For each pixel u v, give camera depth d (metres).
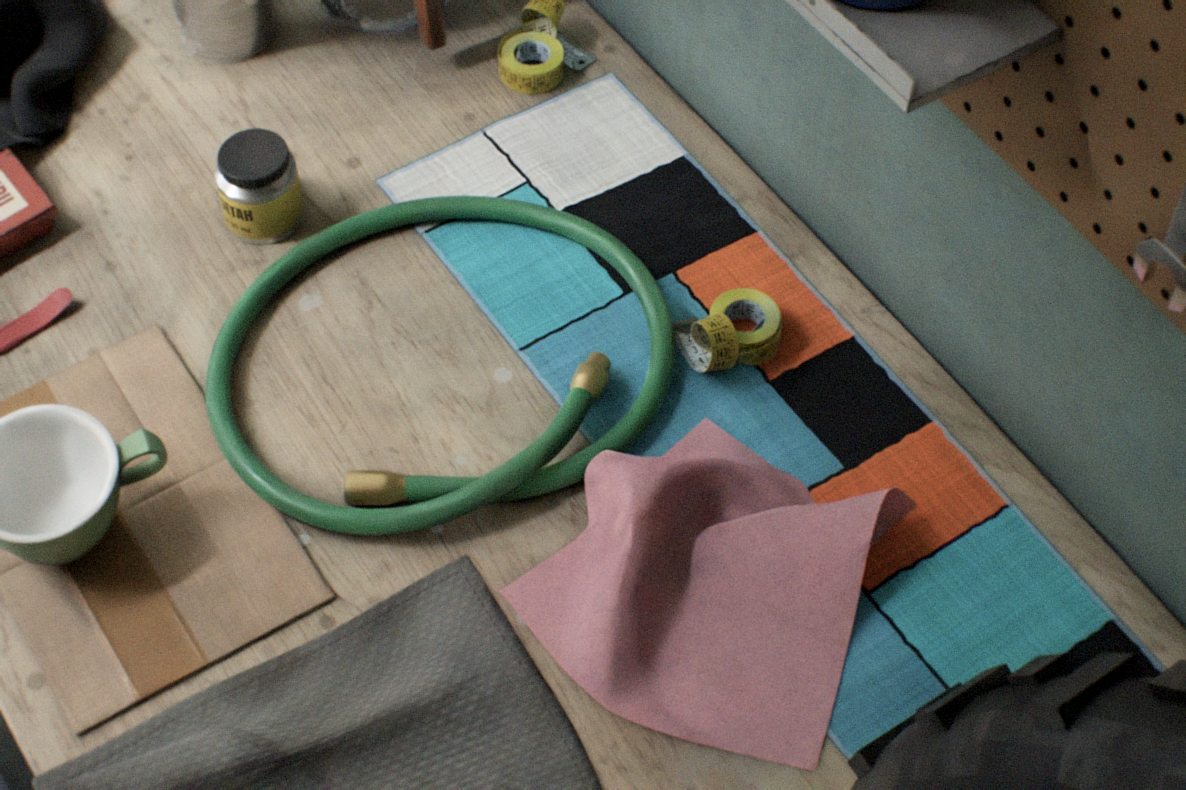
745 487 1.061
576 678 1.010
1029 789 0.434
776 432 1.108
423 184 1.230
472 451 1.104
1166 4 0.782
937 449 1.106
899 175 1.090
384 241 1.202
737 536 1.049
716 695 1.007
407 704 0.985
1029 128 0.915
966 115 0.959
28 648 1.019
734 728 0.995
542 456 1.068
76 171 1.239
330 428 1.113
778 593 1.039
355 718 0.976
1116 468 1.030
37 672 1.010
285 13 1.333
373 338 1.154
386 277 1.183
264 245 1.199
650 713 0.998
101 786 0.941
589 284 1.179
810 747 0.988
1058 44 0.863
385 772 0.977
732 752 0.988
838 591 1.030
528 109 1.273
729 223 1.212
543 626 1.032
